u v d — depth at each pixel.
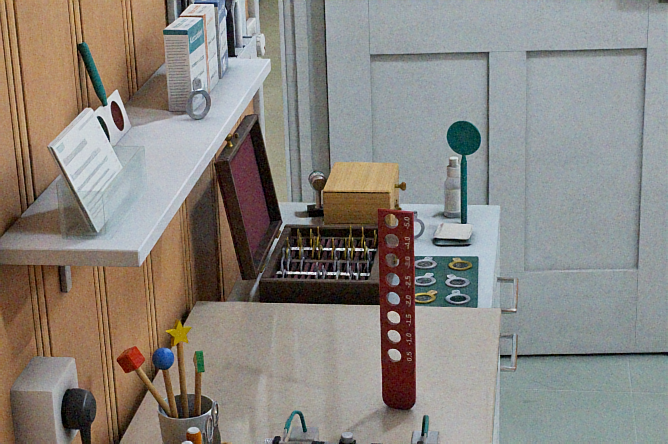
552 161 3.797
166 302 2.192
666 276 3.882
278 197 5.212
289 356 2.116
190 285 2.339
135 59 2.009
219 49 2.040
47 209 1.583
